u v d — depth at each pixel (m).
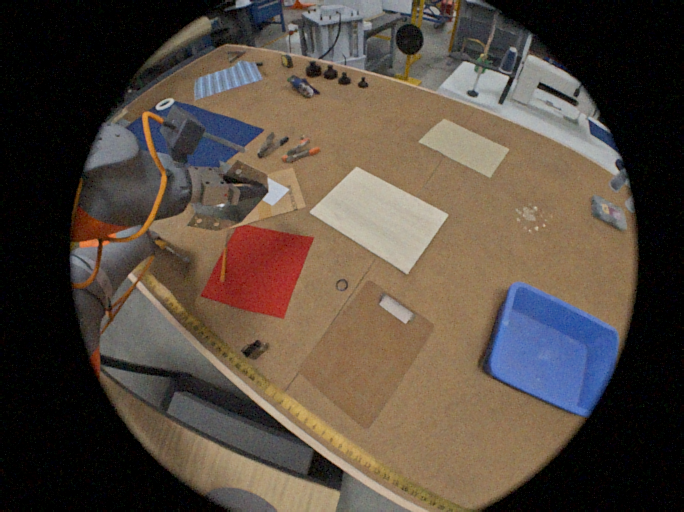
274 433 1.011
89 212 0.243
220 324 0.683
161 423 0.525
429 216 0.846
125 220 0.293
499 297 0.712
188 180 0.354
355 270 0.760
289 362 0.635
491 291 0.722
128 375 1.296
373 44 3.429
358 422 0.564
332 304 0.709
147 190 0.301
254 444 0.963
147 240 0.548
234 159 1.015
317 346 0.651
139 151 0.274
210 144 1.071
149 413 0.534
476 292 0.721
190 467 0.480
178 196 0.342
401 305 0.691
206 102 1.264
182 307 0.706
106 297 0.399
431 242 0.806
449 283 0.736
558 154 1.031
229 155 1.026
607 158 1.045
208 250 0.801
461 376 0.612
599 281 0.727
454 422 0.561
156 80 1.553
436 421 0.564
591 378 0.554
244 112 1.190
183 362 1.351
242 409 1.115
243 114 1.182
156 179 0.309
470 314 0.690
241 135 1.093
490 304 0.702
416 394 0.595
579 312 0.572
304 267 0.767
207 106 1.242
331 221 0.841
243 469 0.488
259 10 3.176
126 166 0.256
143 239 0.532
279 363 0.634
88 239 0.276
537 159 1.008
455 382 0.605
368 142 1.050
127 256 0.473
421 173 0.957
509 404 0.573
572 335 0.635
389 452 0.534
